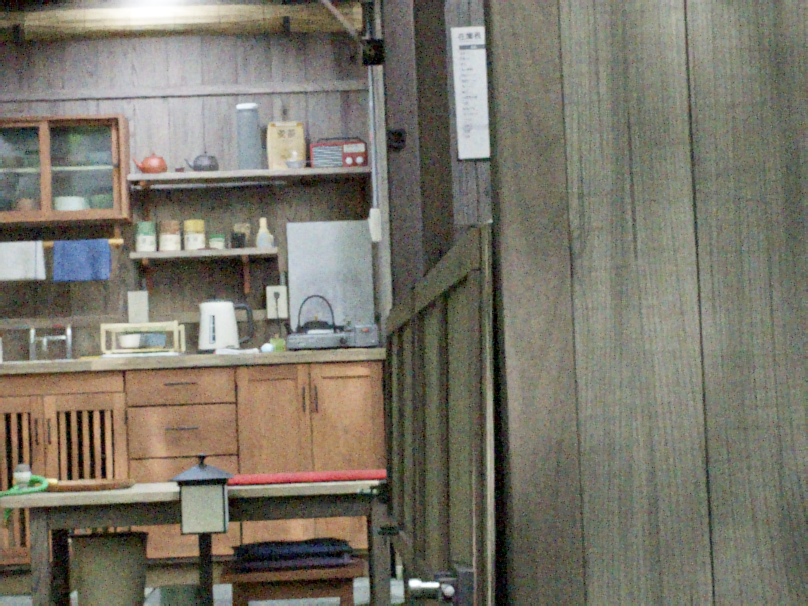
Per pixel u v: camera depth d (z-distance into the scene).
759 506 1.883
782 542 1.882
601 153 1.893
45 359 7.327
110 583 5.557
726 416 1.886
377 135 7.092
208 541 5.268
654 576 1.874
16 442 6.800
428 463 2.842
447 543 2.439
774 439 1.887
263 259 7.391
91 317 7.332
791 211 1.901
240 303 7.222
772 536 1.882
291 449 6.853
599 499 1.875
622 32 1.901
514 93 1.886
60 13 6.704
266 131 7.417
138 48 7.408
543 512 1.865
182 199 7.386
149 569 6.854
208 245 7.384
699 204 1.896
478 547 1.958
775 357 1.892
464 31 4.225
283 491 5.384
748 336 1.892
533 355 1.873
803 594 1.881
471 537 1.973
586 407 1.879
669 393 1.884
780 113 1.905
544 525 1.865
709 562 1.877
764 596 1.879
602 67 1.898
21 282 7.337
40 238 7.350
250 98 7.421
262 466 6.844
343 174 7.256
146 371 6.833
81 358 7.227
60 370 6.803
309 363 7.118
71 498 5.351
